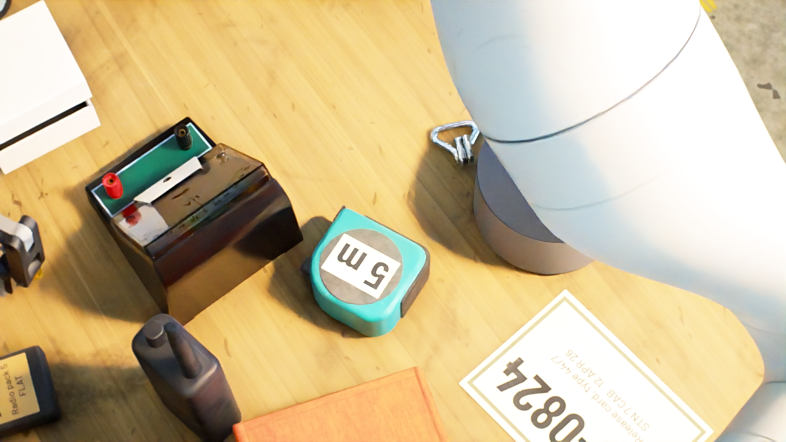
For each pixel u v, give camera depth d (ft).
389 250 2.851
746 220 1.422
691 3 1.367
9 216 3.037
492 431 2.790
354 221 2.887
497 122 1.388
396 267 2.831
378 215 3.033
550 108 1.333
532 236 2.792
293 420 2.597
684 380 2.838
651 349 2.874
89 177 3.084
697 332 2.891
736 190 1.401
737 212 1.411
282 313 2.920
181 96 3.188
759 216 1.431
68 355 2.873
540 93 1.328
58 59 2.987
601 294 2.937
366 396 2.620
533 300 2.931
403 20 3.288
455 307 2.925
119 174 3.015
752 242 1.445
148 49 3.254
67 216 3.036
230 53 3.245
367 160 3.100
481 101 1.386
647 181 1.366
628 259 1.456
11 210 3.044
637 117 1.331
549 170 1.391
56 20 3.302
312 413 2.603
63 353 2.875
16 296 2.940
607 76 1.309
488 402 2.816
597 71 1.307
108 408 2.815
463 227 3.017
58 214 3.039
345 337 2.893
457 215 3.031
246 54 3.243
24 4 3.329
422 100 3.177
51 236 3.012
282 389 2.837
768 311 1.581
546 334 2.888
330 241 2.862
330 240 2.866
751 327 1.710
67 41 3.270
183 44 3.260
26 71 2.972
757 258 1.467
